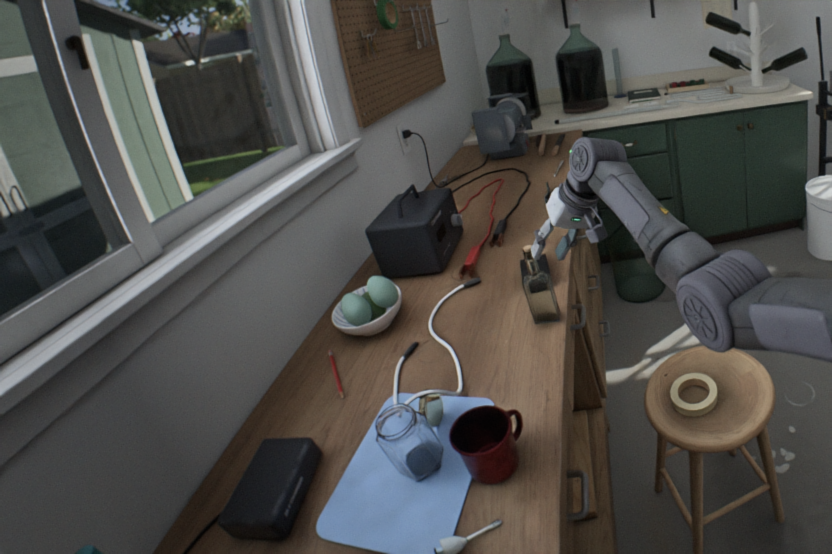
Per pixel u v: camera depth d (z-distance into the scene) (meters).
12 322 0.231
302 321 0.748
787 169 2.449
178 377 0.415
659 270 0.521
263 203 0.670
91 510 0.231
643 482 1.201
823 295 0.328
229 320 0.550
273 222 0.713
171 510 0.325
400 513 0.408
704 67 2.805
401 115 1.443
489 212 1.301
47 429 0.220
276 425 0.510
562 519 0.434
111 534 0.240
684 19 2.692
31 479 0.188
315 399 0.577
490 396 0.622
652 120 2.205
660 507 1.110
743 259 0.471
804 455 1.233
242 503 0.339
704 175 2.363
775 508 0.994
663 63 2.749
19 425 0.192
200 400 0.441
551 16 2.539
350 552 0.347
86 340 0.280
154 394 0.367
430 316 0.813
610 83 2.705
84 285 0.329
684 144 2.290
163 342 0.408
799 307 0.342
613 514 1.027
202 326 0.489
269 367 0.614
